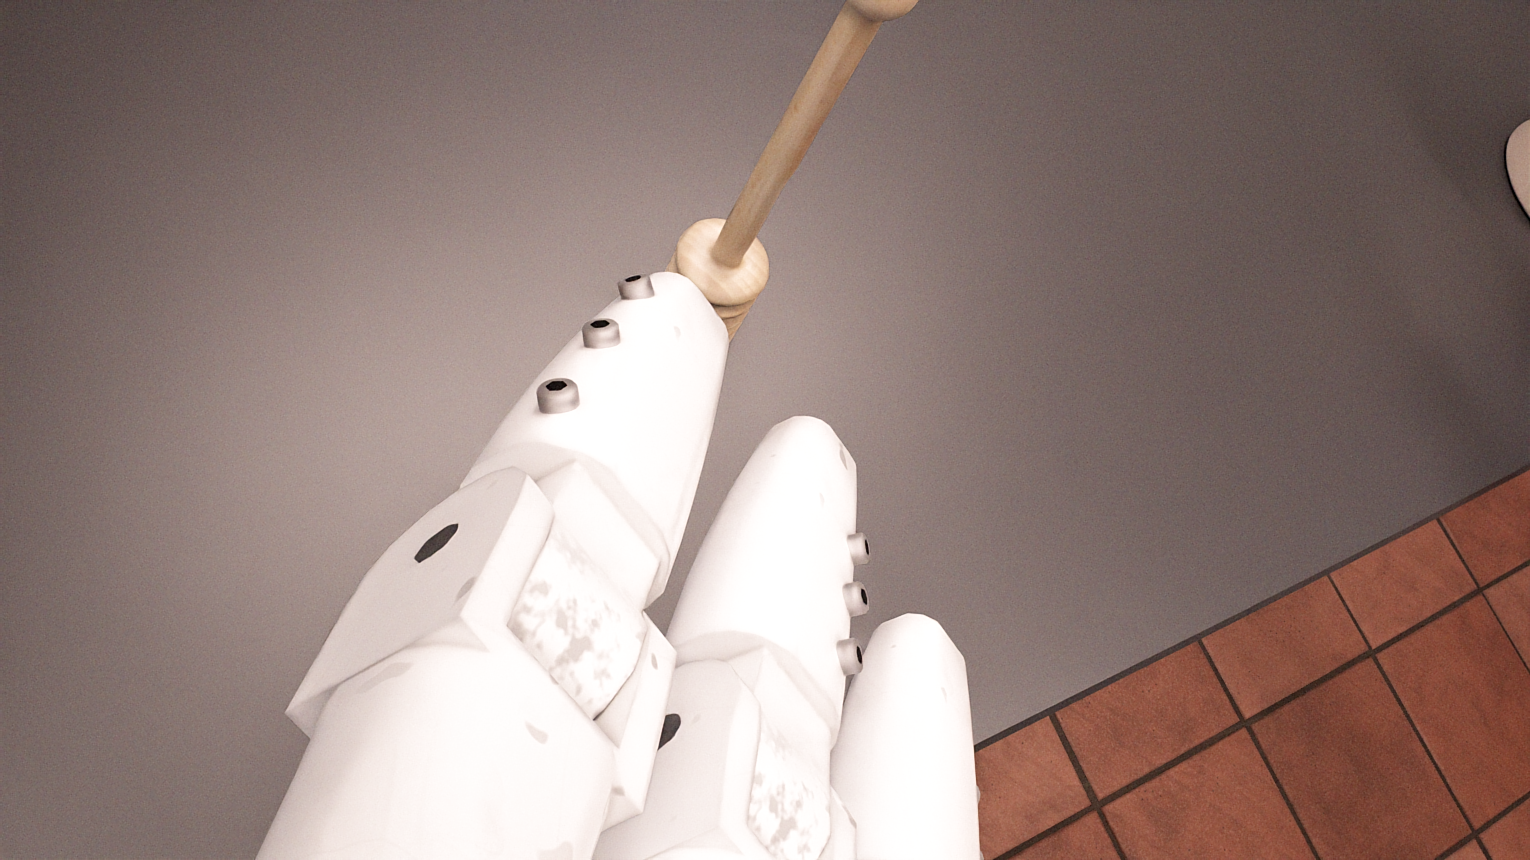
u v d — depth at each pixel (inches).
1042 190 12.32
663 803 2.65
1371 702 49.23
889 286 11.15
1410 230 14.00
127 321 8.71
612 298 10.12
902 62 12.44
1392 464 12.30
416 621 2.16
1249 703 47.20
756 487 3.76
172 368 8.68
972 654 9.81
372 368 9.17
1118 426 11.33
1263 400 12.08
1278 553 11.31
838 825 2.97
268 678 8.02
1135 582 10.64
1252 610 10.98
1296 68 14.59
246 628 8.11
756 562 3.38
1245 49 14.42
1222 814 44.75
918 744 3.66
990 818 41.74
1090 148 12.81
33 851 7.19
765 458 3.94
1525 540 56.11
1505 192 14.95
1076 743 44.02
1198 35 14.23
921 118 12.19
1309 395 12.32
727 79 11.56
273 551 8.37
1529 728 51.40
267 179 9.54
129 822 7.42
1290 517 11.55
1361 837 46.31
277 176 9.58
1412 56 15.54
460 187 10.09
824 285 10.91
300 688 2.24
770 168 8.22
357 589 2.53
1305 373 12.44
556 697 2.14
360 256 9.53
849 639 3.39
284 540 8.43
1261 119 13.96
